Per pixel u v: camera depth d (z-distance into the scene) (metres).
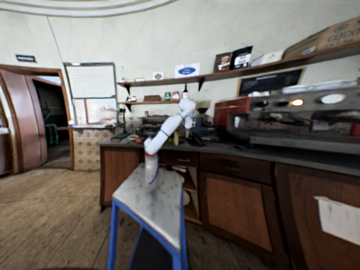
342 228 0.738
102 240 0.916
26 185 1.676
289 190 0.743
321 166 0.707
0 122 1.908
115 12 1.389
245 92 1.227
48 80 2.282
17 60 1.755
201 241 0.898
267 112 0.853
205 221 0.875
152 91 1.437
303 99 0.773
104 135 1.676
